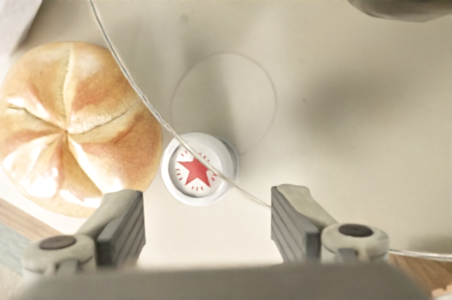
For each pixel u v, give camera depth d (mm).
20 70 235
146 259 271
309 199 132
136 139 231
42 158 235
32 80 231
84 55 234
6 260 1301
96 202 239
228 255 263
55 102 231
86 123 229
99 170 231
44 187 236
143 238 144
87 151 227
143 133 233
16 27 252
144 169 237
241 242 262
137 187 241
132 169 233
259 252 260
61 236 101
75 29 269
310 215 116
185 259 268
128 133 228
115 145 227
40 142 232
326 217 115
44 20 272
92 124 230
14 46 260
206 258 266
